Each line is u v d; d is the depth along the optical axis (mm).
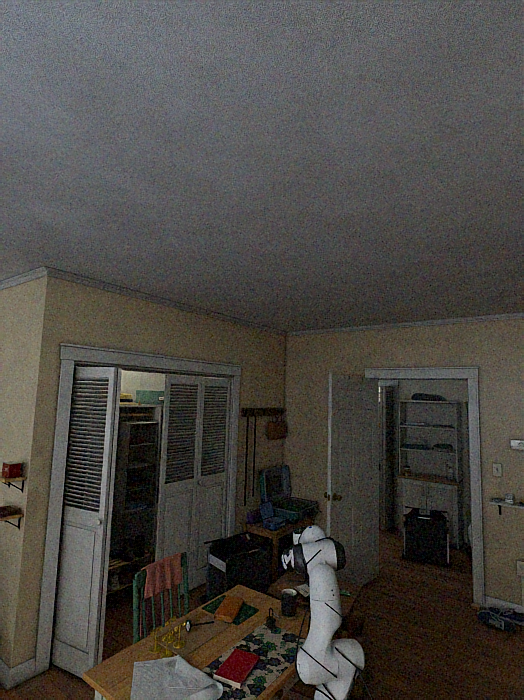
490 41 908
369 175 1467
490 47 923
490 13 843
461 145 1280
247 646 1720
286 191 1600
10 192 1678
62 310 2794
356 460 3911
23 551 2526
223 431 4149
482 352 3778
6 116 1209
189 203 1727
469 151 1309
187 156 1385
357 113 1150
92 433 2720
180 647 1688
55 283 2762
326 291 3088
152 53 968
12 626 2482
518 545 3454
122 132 1267
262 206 1733
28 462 2589
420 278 2686
